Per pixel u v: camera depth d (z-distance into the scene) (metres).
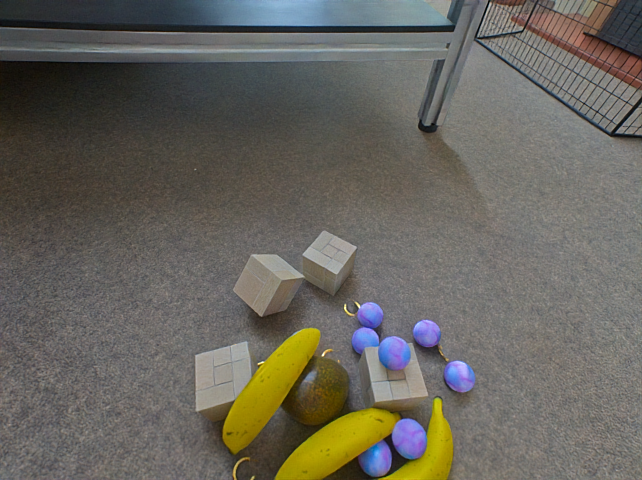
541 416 0.391
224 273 0.505
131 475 0.337
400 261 0.537
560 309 0.490
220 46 0.603
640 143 0.818
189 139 0.745
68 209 0.581
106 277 0.491
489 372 0.422
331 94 0.928
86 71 0.948
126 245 0.533
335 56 0.638
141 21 0.559
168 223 0.570
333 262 0.455
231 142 0.744
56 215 0.570
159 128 0.770
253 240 0.553
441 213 0.618
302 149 0.738
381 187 0.661
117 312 0.454
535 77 1.072
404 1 0.732
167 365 0.410
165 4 0.630
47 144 0.706
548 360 0.437
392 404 0.355
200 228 0.565
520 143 0.798
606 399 0.409
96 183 0.630
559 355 0.442
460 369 0.388
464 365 0.393
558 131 0.844
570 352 0.446
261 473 0.342
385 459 0.327
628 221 0.627
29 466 0.340
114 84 0.905
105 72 0.951
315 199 0.628
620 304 0.502
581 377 0.425
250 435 0.308
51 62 0.972
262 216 0.591
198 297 0.476
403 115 0.866
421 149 0.761
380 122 0.835
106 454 0.348
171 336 0.435
